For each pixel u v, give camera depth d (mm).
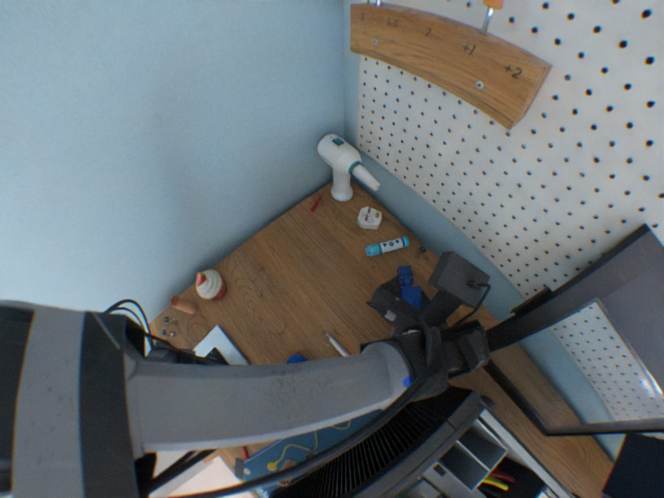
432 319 275
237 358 406
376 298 343
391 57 205
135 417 55
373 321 455
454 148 300
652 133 75
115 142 198
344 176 505
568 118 138
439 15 161
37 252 168
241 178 430
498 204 294
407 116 329
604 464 227
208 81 240
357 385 129
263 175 468
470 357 187
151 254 375
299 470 71
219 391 84
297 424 97
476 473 195
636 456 135
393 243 502
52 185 152
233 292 483
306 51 298
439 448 191
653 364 119
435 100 267
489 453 213
